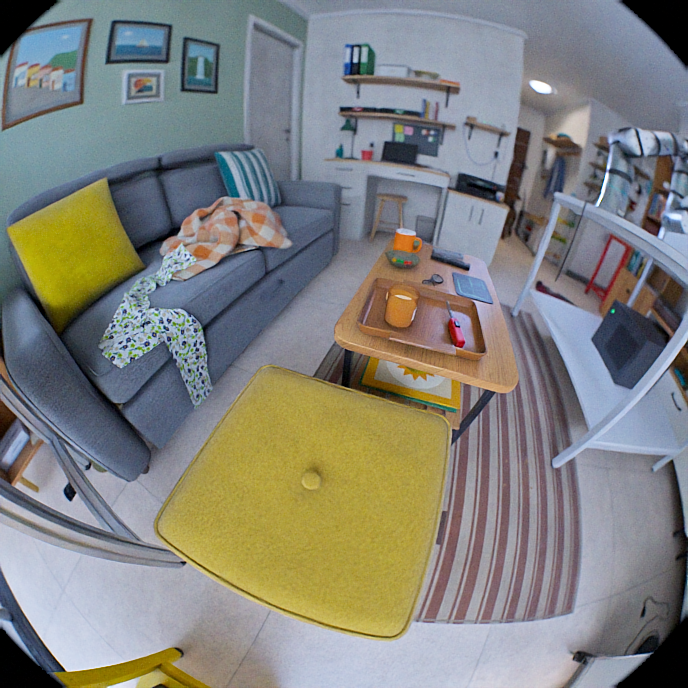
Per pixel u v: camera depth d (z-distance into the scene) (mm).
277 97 1536
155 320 534
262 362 1041
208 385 763
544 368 1072
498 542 503
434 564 482
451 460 735
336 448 354
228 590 403
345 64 1267
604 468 611
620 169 390
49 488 419
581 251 2033
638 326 582
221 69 876
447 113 1509
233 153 1025
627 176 380
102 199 512
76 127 391
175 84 703
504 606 334
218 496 280
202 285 672
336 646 307
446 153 1776
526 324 1371
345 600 189
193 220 781
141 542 326
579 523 470
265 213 840
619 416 421
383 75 1312
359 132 1905
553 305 1167
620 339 697
